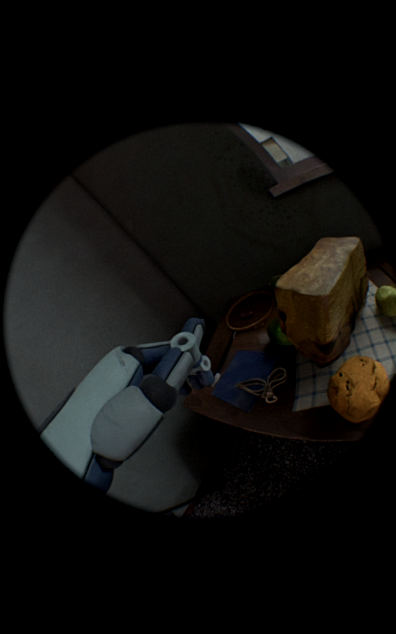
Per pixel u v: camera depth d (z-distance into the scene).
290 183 0.180
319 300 0.093
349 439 0.053
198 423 0.597
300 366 0.184
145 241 0.546
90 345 0.364
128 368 0.050
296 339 0.162
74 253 0.343
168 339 0.610
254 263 0.450
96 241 0.418
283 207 0.259
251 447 0.566
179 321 0.678
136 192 0.350
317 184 0.152
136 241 0.561
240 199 0.294
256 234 0.365
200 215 0.382
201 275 0.593
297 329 0.153
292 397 0.159
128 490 0.210
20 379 0.132
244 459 0.520
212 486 0.435
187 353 0.062
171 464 0.407
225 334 0.408
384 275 0.103
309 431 0.102
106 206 0.422
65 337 0.300
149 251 0.588
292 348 0.221
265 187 0.235
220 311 0.725
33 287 0.215
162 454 0.405
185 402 0.304
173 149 0.194
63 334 0.296
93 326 0.385
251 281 0.514
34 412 0.133
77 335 0.335
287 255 0.368
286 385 0.181
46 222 0.218
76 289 0.351
